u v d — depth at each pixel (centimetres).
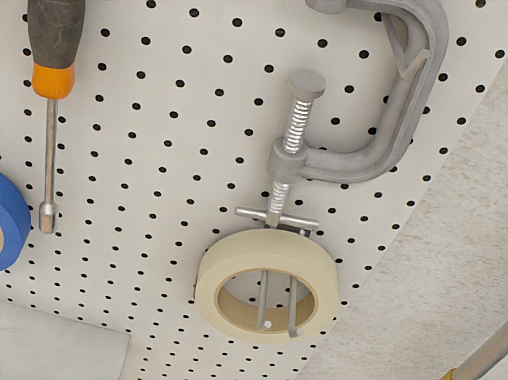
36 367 56.5
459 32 28.8
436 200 40.3
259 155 39.0
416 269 46.0
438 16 26.7
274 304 50.4
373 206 39.5
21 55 37.7
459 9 27.9
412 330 52.0
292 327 38.7
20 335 58.7
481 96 31.1
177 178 42.4
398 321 51.5
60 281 55.7
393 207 39.1
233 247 42.6
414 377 57.7
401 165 36.4
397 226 40.3
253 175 40.4
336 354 57.7
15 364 56.5
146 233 47.6
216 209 43.7
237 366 59.6
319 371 60.8
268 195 41.4
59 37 31.9
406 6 26.3
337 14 27.9
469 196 39.2
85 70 37.4
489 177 37.5
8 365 56.4
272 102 35.6
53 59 33.2
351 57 31.9
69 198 46.8
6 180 45.2
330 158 35.5
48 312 60.5
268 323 36.9
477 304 47.2
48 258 53.5
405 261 45.7
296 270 41.2
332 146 36.8
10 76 39.2
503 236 40.9
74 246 51.2
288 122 34.7
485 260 43.2
